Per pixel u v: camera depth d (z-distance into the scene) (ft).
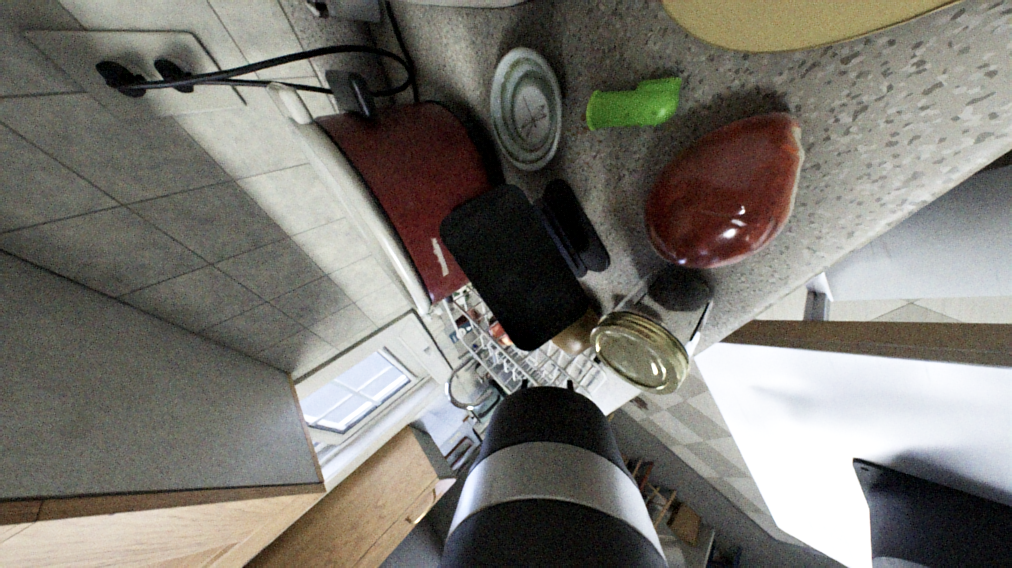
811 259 0.477
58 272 0.918
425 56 0.961
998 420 0.534
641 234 0.713
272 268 1.399
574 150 0.718
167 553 0.844
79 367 0.794
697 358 1.045
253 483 1.038
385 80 1.272
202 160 1.015
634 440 8.286
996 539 0.572
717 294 0.650
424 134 0.783
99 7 0.728
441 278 0.993
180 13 0.818
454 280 1.078
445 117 0.843
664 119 0.485
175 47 0.835
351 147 0.671
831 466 0.877
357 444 3.277
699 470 6.369
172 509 0.769
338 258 1.637
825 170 0.404
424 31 0.889
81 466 0.658
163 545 0.816
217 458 0.979
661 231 0.503
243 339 1.492
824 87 0.362
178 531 0.828
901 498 0.710
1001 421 0.532
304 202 1.339
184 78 0.719
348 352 2.106
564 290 0.689
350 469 3.240
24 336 0.731
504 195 0.641
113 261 0.993
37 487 0.578
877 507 0.749
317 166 0.960
